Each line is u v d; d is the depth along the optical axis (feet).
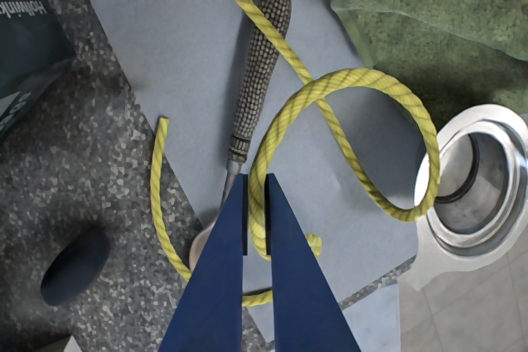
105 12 0.842
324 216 0.982
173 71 0.882
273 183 0.566
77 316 1.051
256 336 1.077
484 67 0.824
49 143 0.922
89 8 0.845
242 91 0.843
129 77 0.882
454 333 4.720
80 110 0.904
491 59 0.826
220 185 0.954
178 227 0.988
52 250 0.997
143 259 1.008
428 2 0.684
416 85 0.833
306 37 0.873
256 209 0.570
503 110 0.734
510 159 0.797
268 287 1.028
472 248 0.840
